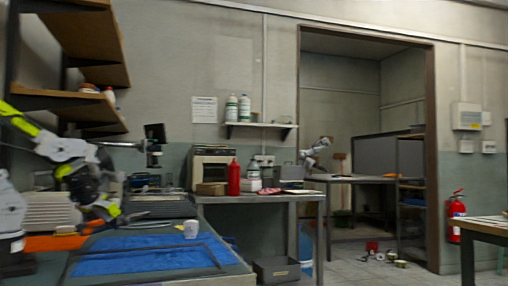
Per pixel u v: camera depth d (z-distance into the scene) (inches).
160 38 96.99
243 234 100.58
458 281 115.55
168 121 96.10
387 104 239.35
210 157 86.50
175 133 96.48
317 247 84.26
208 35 101.41
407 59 222.09
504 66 138.98
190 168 89.96
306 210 220.23
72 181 31.15
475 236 56.22
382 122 243.83
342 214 210.98
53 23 50.05
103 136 88.69
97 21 49.13
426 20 127.86
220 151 87.55
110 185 66.32
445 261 122.97
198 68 99.80
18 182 51.29
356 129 239.21
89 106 48.63
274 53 107.66
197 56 99.95
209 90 100.37
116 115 57.66
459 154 128.43
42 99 41.81
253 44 105.66
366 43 214.53
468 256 57.30
